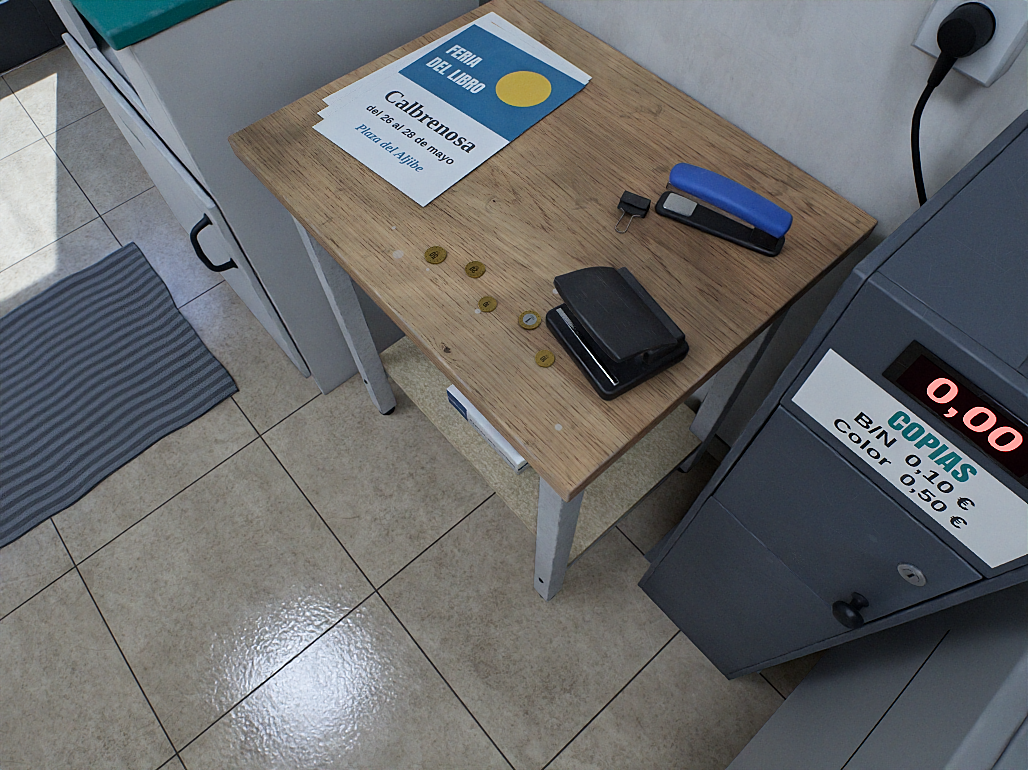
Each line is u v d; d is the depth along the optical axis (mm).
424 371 1328
